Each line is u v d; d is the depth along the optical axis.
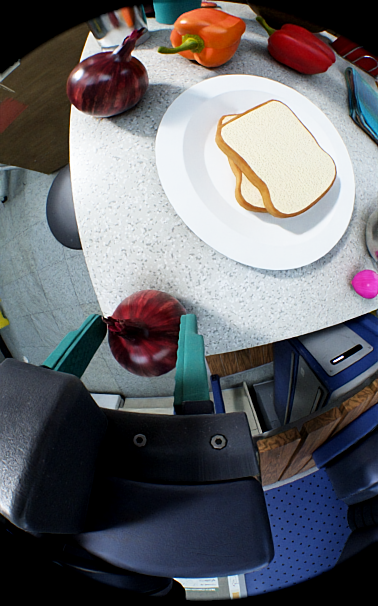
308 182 0.111
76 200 0.129
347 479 0.108
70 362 0.076
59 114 0.230
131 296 0.135
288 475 0.330
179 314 0.131
